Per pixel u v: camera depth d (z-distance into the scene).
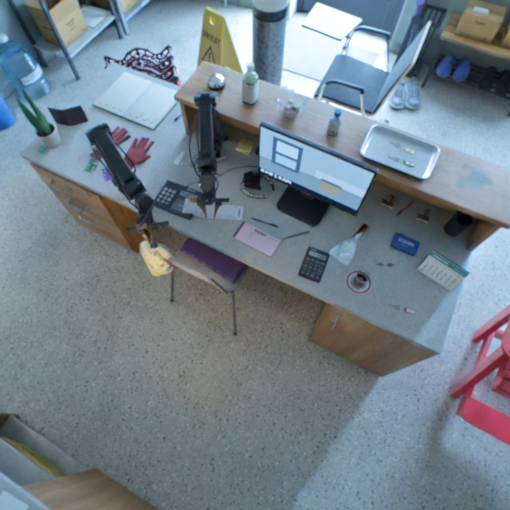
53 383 2.113
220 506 1.842
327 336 1.907
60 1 3.040
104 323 2.262
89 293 2.348
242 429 1.995
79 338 2.224
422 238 1.629
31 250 2.489
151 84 2.064
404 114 2.964
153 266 1.585
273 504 1.842
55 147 1.887
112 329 2.245
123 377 2.122
